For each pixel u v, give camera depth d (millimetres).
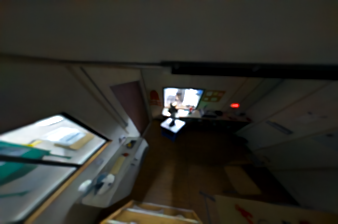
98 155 906
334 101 967
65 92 570
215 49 183
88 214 881
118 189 855
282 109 1421
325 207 936
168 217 800
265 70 391
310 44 136
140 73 1618
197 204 1131
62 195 631
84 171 776
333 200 897
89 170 824
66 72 561
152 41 147
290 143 1276
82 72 653
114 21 90
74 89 617
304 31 97
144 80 1786
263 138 1658
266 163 1397
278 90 1518
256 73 408
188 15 77
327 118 997
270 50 177
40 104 471
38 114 469
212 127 2507
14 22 99
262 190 1290
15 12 81
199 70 426
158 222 771
